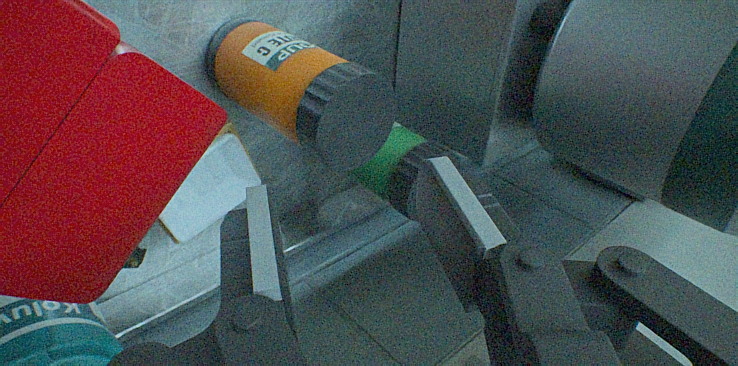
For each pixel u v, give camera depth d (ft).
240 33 1.563
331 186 2.398
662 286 0.294
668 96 1.476
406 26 2.150
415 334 1.822
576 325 0.272
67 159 0.751
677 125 1.478
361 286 2.013
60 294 0.858
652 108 1.516
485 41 1.868
